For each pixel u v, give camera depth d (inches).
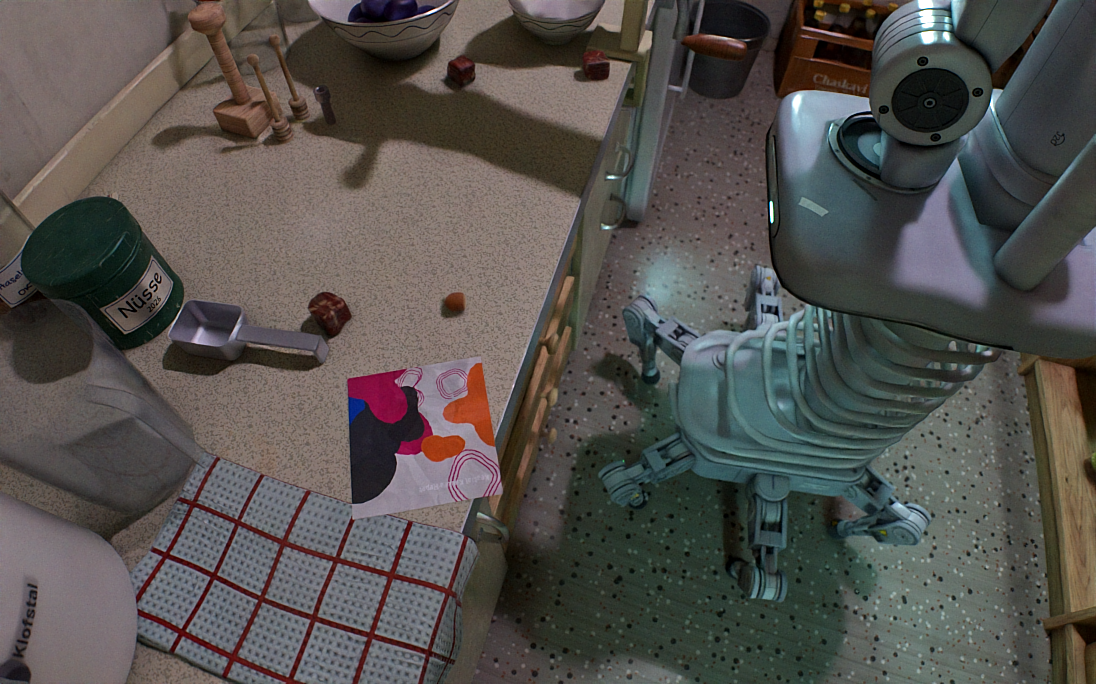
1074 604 43.83
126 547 16.60
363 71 29.32
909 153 22.62
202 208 24.07
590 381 58.55
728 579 48.73
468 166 25.55
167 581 15.99
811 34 74.92
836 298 23.07
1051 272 22.09
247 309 21.34
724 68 78.33
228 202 24.26
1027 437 55.97
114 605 14.24
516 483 44.20
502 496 37.17
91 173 24.82
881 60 21.17
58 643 11.95
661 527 51.04
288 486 17.79
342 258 22.69
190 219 23.73
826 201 23.77
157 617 15.43
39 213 22.72
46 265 17.29
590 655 45.45
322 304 20.35
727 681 44.49
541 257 22.89
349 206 24.17
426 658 15.39
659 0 36.12
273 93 26.47
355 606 15.98
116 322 19.10
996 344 22.83
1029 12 17.37
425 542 16.92
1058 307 21.35
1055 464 50.68
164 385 19.57
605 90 28.69
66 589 12.65
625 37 29.43
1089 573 45.17
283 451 18.46
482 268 22.54
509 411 20.14
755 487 42.70
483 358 20.45
